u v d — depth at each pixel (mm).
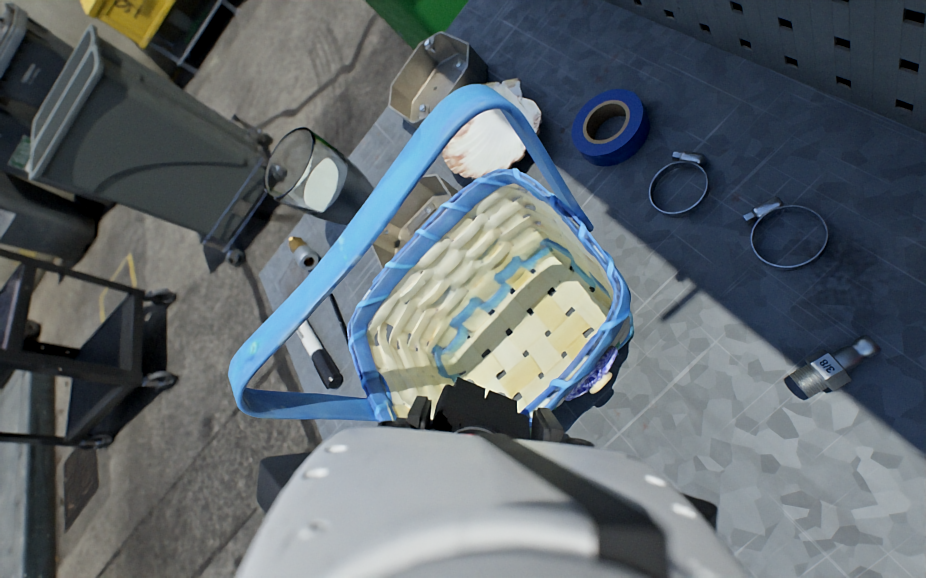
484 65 566
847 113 342
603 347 286
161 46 3997
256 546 88
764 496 306
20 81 3209
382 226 236
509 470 119
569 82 496
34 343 2812
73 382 2857
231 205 2331
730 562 94
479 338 452
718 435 330
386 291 391
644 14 461
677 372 356
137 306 2683
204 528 2049
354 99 2373
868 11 269
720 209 373
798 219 340
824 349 302
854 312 307
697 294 364
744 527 307
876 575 268
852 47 299
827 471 292
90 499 2726
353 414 330
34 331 4110
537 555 56
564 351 412
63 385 3484
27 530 2779
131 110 1906
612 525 63
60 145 1854
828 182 337
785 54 353
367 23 2519
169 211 2208
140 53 3959
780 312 330
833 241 325
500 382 433
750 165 370
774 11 325
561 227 357
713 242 369
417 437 148
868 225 316
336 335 588
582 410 389
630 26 472
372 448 133
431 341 440
